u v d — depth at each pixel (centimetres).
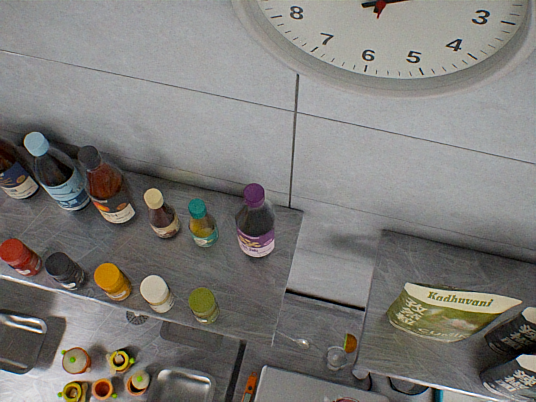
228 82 83.8
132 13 74.7
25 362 177.5
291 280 168.8
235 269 115.1
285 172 105.8
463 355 109.0
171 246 116.8
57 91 98.8
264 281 114.2
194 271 115.0
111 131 107.9
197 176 117.2
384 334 110.5
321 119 86.8
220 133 98.4
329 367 166.0
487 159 85.6
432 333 105.6
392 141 87.5
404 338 110.2
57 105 103.6
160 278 104.1
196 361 177.7
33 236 117.6
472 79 64.7
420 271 114.9
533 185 89.0
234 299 112.9
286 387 165.0
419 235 116.9
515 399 104.3
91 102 99.4
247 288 113.7
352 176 100.9
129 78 89.3
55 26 81.4
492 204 97.7
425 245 116.9
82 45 84.2
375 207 110.0
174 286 113.9
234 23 71.7
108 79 91.1
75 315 182.8
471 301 91.3
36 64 92.2
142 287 103.5
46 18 80.2
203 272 114.9
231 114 91.8
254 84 82.7
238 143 100.1
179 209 119.7
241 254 116.2
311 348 179.1
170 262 115.6
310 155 97.7
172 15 73.1
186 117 96.2
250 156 103.4
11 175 109.2
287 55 69.0
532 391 95.2
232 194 121.2
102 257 116.0
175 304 112.6
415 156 89.8
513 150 81.8
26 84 99.2
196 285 113.9
